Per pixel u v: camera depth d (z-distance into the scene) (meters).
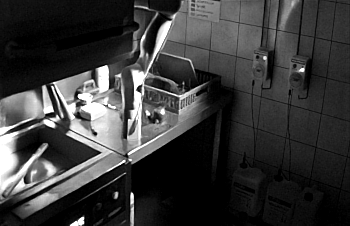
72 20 1.468
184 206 2.710
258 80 2.627
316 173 2.468
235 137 2.797
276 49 2.519
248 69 2.659
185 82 2.761
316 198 2.308
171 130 2.175
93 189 1.705
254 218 2.532
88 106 2.320
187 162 3.087
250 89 2.672
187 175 3.106
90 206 1.702
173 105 2.497
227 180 2.889
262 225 2.465
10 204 1.508
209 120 2.907
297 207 2.298
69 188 1.621
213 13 2.746
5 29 1.249
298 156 2.529
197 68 2.902
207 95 2.622
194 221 2.927
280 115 2.567
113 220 1.854
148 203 2.732
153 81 2.585
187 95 2.420
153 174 3.018
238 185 2.569
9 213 1.460
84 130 2.142
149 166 3.078
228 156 2.855
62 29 1.438
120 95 2.625
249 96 2.684
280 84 2.537
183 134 3.069
